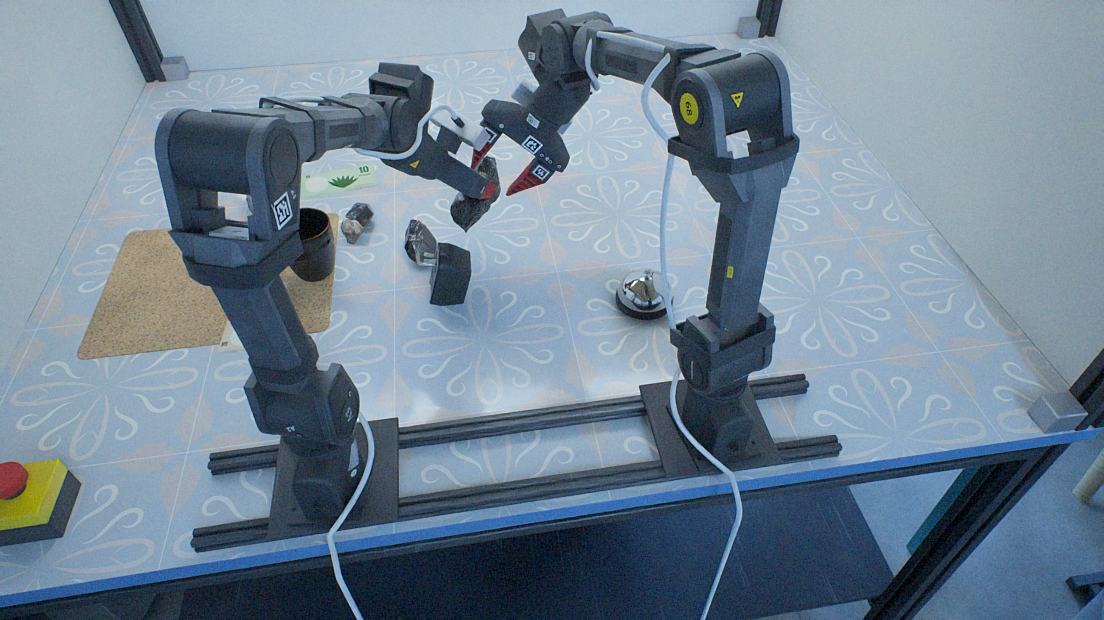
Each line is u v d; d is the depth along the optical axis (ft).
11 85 3.424
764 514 4.873
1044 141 3.050
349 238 3.711
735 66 1.953
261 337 1.978
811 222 3.855
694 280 3.532
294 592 4.493
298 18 4.886
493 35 5.191
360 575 4.569
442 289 3.301
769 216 2.084
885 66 4.092
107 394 3.029
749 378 3.095
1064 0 2.879
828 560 4.646
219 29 4.854
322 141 2.056
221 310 3.369
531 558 4.648
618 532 4.777
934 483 5.919
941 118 3.672
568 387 3.058
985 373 3.119
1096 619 3.962
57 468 2.588
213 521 2.621
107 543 2.562
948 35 3.554
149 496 2.693
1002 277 3.379
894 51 3.995
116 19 4.581
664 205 2.219
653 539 4.742
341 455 2.455
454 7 5.004
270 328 1.954
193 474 2.758
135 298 3.424
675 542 4.728
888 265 3.612
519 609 4.418
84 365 3.141
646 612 4.407
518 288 3.489
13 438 2.875
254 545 2.556
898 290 3.484
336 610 4.414
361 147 2.373
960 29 3.468
